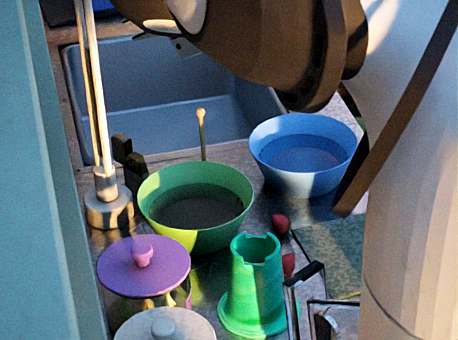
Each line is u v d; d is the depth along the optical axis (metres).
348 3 0.337
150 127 1.775
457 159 0.331
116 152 1.354
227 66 0.374
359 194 0.367
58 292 0.249
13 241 0.266
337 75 0.345
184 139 1.741
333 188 1.359
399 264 0.366
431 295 0.358
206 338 1.011
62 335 0.236
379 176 0.371
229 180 1.317
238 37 0.350
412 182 0.349
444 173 0.336
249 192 1.279
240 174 1.303
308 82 0.361
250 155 1.438
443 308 0.357
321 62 0.344
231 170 1.313
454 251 0.344
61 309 0.244
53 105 0.926
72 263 0.742
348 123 1.499
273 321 1.146
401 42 0.345
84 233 0.772
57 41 1.735
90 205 1.302
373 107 0.365
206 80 1.824
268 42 0.346
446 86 0.333
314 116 1.414
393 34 0.345
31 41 1.029
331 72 0.344
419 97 0.331
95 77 1.197
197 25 0.365
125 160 1.358
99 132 1.255
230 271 1.128
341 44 0.335
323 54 0.341
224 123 1.779
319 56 0.348
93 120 1.255
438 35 0.331
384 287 0.380
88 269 0.736
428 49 0.330
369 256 0.390
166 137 1.748
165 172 1.317
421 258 0.355
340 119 1.509
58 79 1.628
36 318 0.241
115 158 1.362
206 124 1.778
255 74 0.366
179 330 1.022
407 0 0.343
